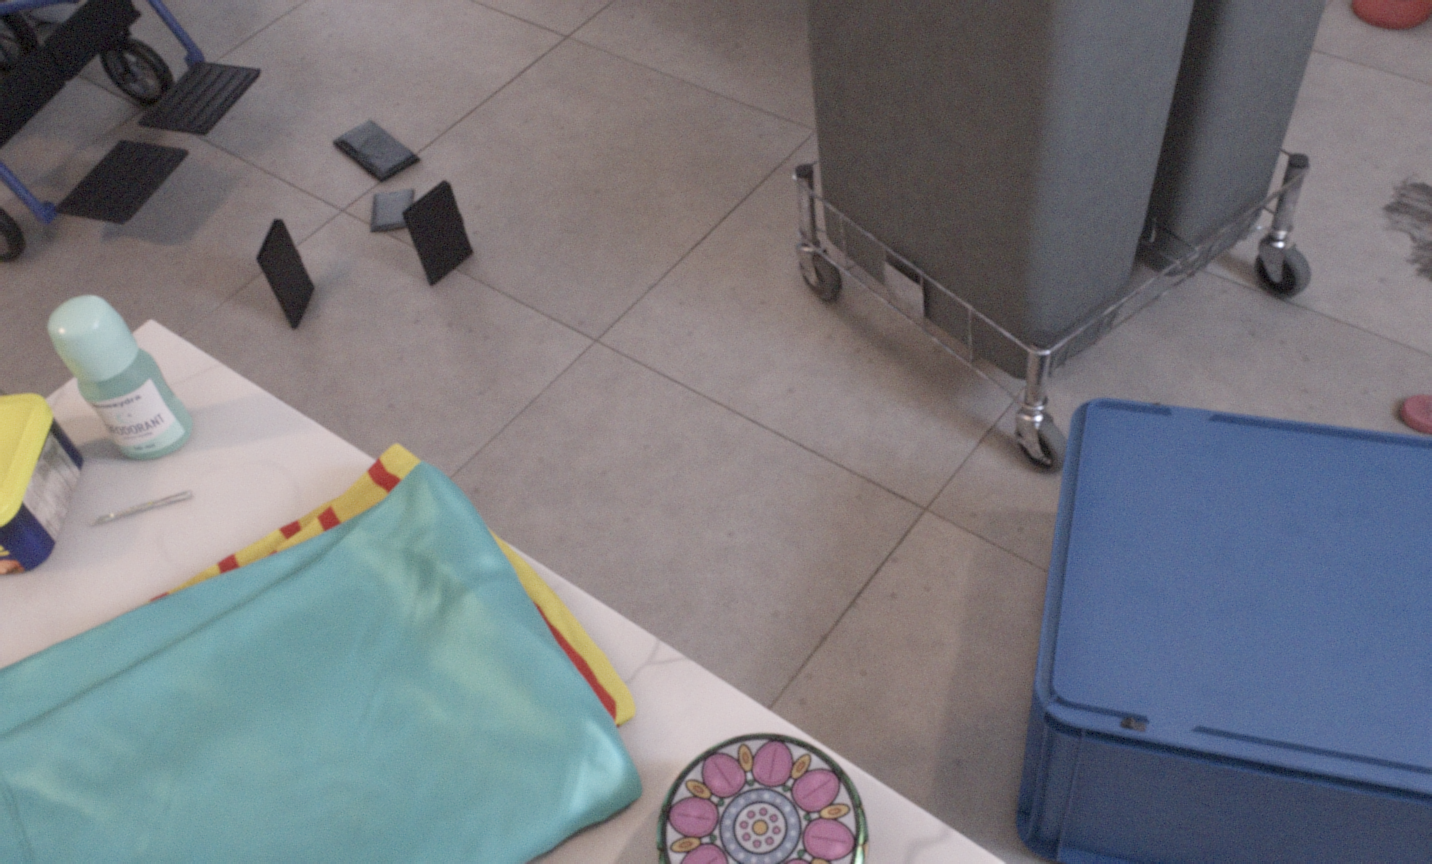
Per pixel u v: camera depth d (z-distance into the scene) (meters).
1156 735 1.170
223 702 0.642
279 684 0.644
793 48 2.474
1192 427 1.387
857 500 1.771
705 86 2.429
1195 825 1.303
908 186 1.662
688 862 0.541
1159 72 1.435
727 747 0.572
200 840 0.597
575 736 0.598
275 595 0.676
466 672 0.626
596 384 1.969
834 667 1.610
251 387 0.811
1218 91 1.566
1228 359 1.858
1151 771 1.246
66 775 0.627
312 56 2.645
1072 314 1.659
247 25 2.751
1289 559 1.270
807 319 2.007
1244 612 1.239
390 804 0.597
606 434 1.901
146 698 0.650
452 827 0.581
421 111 2.479
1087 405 1.420
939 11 1.415
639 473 1.846
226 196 2.376
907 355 1.934
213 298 2.197
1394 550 1.263
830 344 1.966
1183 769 1.227
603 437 1.898
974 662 1.593
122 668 0.664
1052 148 1.414
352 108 2.511
